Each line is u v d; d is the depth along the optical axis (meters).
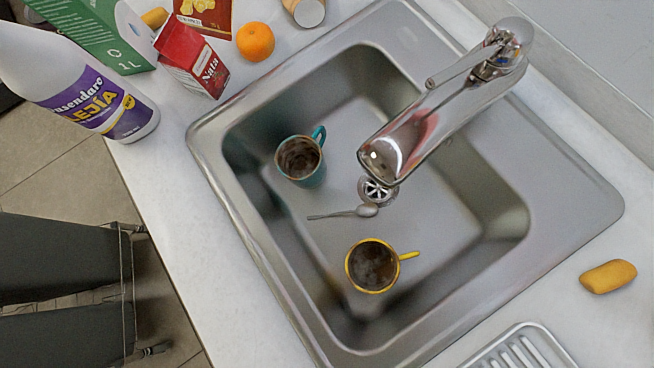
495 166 0.432
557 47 0.409
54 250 0.957
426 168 0.599
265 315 0.421
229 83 0.530
